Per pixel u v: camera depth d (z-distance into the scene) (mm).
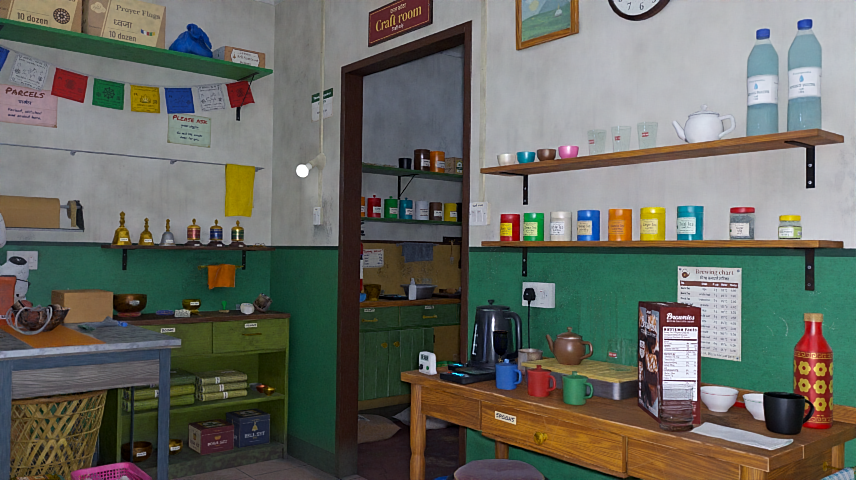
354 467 3619
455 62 5128
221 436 3723
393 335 4223
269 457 3842
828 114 1809
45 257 3439
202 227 3935
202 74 3936
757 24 1956
